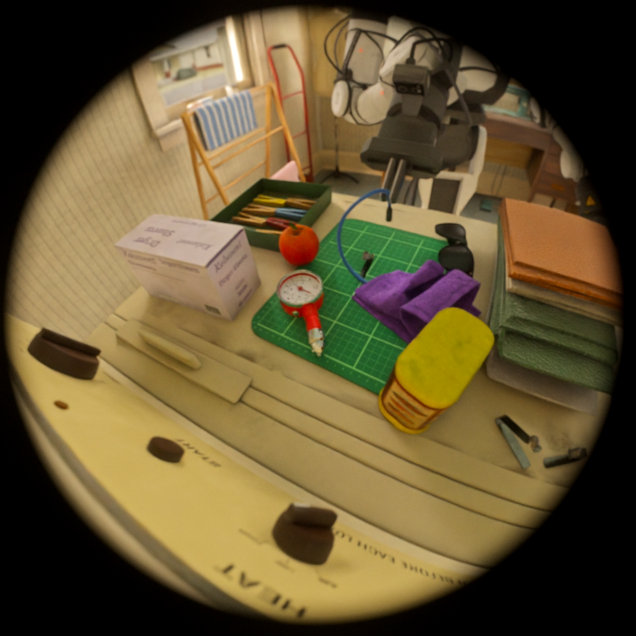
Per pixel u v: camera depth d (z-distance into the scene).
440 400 0.191
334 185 2.577
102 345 0.361
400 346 0.316
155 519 0.106
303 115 2.297
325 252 0.442
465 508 0.212
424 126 0.363
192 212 1.625
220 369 0.313
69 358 0.217
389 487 0.228
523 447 0.234
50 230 0.964
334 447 0.256
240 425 0.276
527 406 0.258
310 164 2.196
